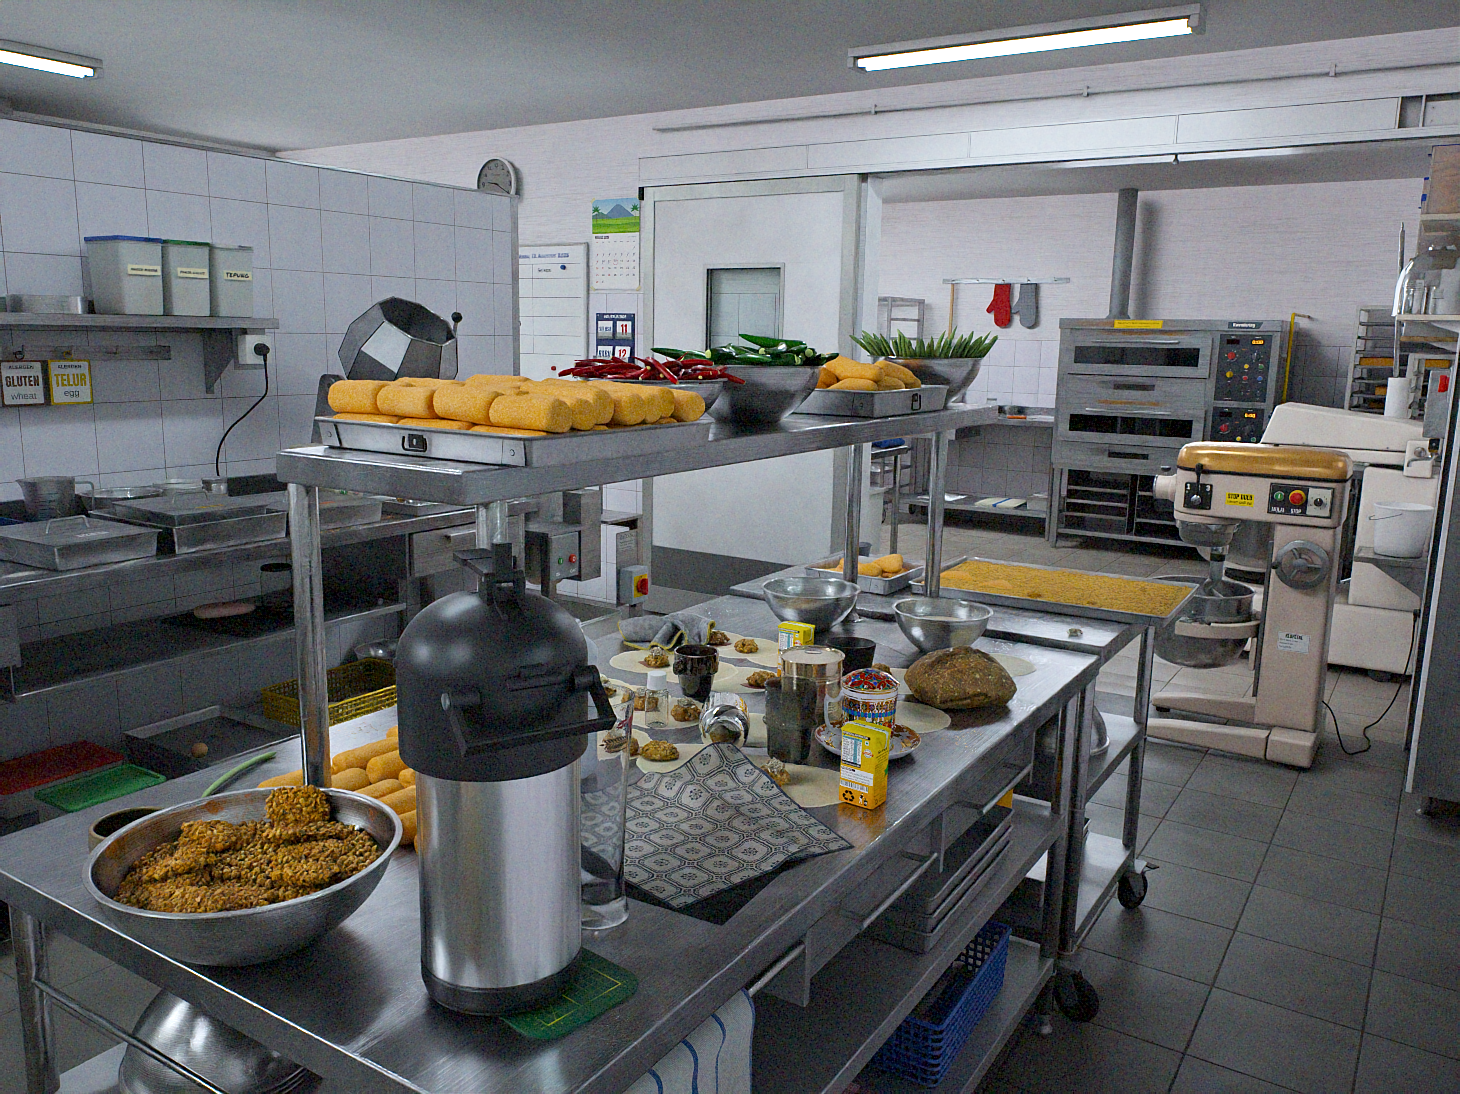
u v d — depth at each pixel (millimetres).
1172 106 4287
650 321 5646
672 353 1754
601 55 4401
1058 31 3803
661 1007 1062
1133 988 2582
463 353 4378
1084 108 4457
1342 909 2962
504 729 974
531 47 4297
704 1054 1155
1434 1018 2491
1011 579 2778
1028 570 2898
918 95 4808
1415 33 3850
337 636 4033
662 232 5538
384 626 4208
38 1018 1392
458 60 4529
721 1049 1198
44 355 3081
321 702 1322
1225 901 2992
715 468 5573
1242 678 4976
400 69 4709
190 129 6280
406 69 4706
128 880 1149
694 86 4925
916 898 1758
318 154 6861
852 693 1684
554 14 3840
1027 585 2725
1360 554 4638
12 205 2985
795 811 1500
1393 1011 2514
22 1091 2168
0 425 3023
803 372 1730
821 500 5280
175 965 1122
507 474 1168
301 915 1056
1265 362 7055
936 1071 1984
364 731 1768
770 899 1268
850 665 1984
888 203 9162
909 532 8503
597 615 4422
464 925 1010
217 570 3608
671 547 5788
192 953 1049
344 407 1303
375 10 3834
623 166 5677
